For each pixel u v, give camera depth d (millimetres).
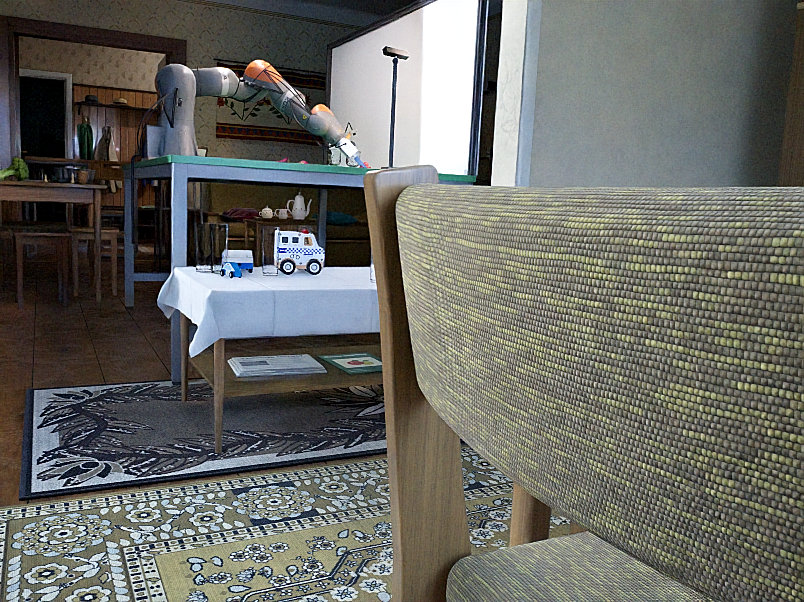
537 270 322
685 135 3866
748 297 234
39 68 8754
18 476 1794
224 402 2501
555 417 331
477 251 370
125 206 4200
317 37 7487
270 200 7065
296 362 2355
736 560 261
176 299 2387
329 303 2077
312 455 2037
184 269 2393
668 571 293
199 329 1890
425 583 611
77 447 1999
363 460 2020
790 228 221
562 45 3402
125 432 2143
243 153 7317
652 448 281
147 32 6723
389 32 3881
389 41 3884
